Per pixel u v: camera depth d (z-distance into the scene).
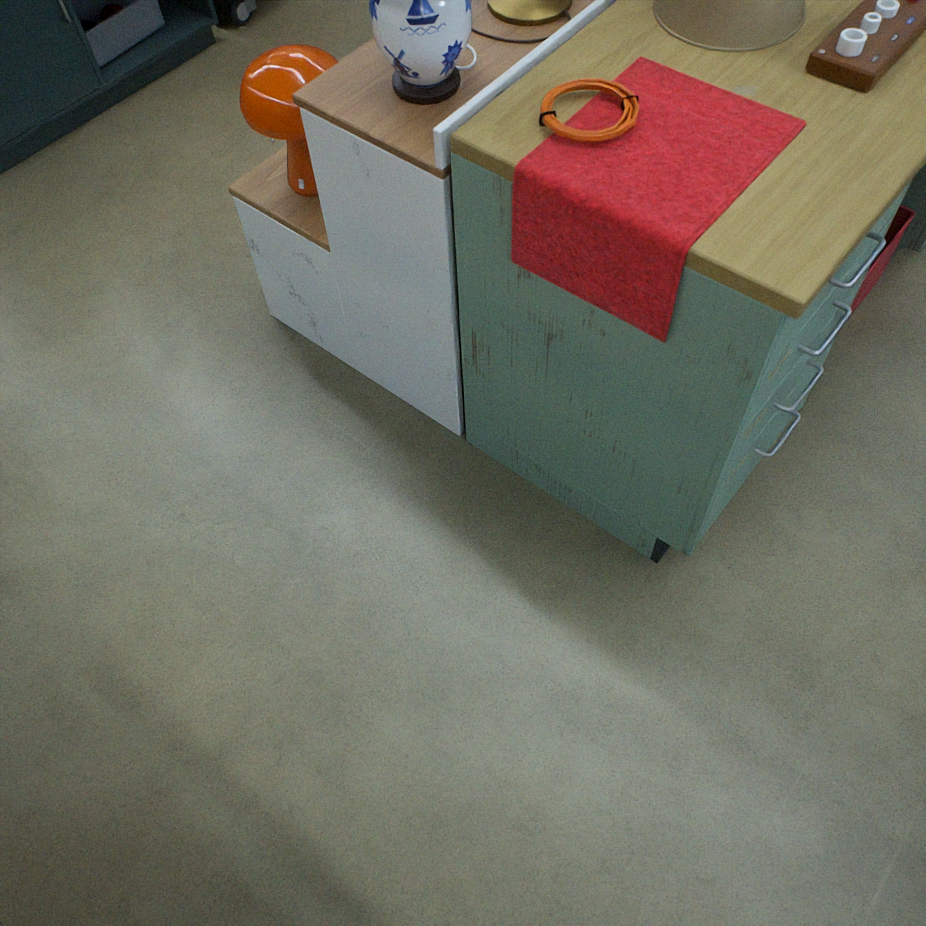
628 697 1.760
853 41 1.405
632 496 1.799
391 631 1.858
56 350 2.341
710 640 1.821
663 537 1.829
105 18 2.942
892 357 2.219
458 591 1.904
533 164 1.353
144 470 2.114
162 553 1.985
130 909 1.584
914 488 2.005
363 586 1.920
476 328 1.752
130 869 1.621
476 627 1.856
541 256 1.452
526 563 1.935
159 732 1.759
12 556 1.997
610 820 1.634
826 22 1.540
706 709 1.742
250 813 1.666
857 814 1.625
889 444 2.074
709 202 1.292
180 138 2.831
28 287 2.477
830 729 1.712
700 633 1.830
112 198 2.679
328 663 1.824
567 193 1.323
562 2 1.728
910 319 2.286
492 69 1.643
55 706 1.797
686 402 1.480
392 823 1.645
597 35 1.549
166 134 2.845
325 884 1.593
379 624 1.868
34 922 1.580
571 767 1.689
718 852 1.598
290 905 1.576
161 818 1.668
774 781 1.662
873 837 1.603
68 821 1.672
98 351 2.334
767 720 1.725
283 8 3.237
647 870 1.585
